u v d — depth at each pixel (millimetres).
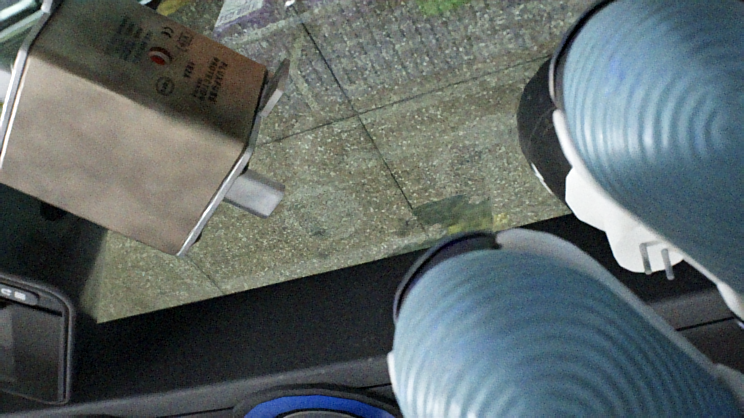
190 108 142
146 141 144
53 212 190
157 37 149
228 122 146
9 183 156
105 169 151
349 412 209
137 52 143
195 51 153
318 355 198
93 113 139
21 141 146
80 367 226
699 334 171
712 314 164
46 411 233
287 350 204
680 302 162
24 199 189
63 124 142
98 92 135
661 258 140
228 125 145
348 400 202
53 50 131
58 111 139
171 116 139
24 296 179
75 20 138
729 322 166
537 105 156
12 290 178
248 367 206
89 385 231
